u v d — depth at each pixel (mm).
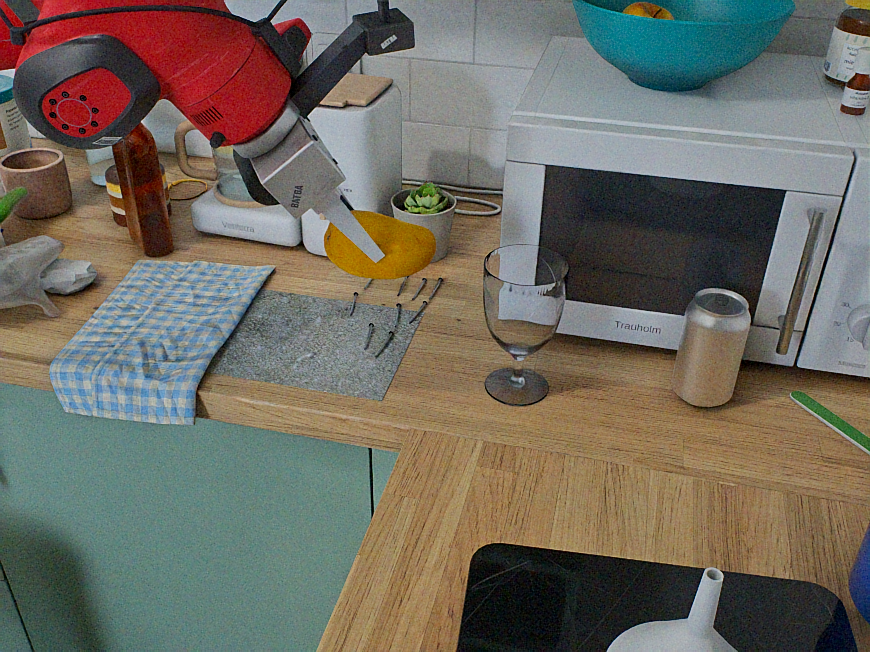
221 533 1140
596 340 1054
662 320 996
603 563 724
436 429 910
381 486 1023
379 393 958
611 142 900
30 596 1331
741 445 895
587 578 711
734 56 928
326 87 736
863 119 934
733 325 883
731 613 684
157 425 1060
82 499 1173
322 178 721
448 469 859
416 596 728
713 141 878
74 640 1368
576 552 734
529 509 814
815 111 954
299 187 718
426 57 1328
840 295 928
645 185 924
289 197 720
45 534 1236
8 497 1211
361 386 968
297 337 1048
